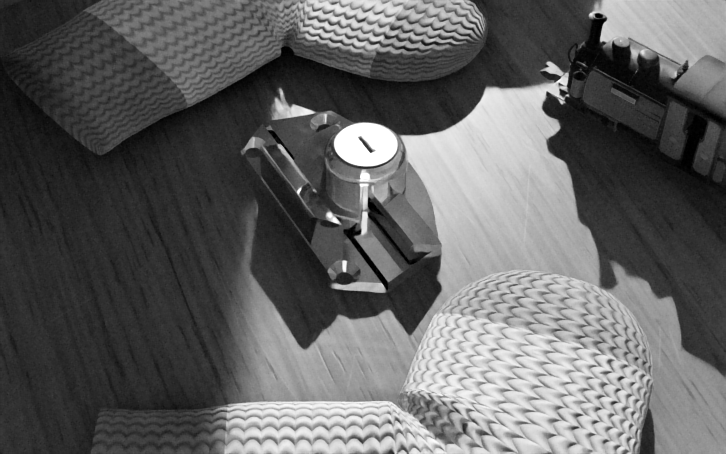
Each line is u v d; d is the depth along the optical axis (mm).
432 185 352
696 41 401
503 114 374
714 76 340
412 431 276
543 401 284
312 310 320
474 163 359
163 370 306
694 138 356
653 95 346
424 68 375
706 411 300
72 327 314
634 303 324
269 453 275
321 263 327
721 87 337
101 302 320
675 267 333
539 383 288
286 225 340
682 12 412
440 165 358
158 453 274
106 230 338
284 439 278
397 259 328
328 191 338
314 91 379
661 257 335
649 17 409
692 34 404
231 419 282
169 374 305
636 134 366
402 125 369
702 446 293
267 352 310
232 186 350
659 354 312
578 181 355
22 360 306
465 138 366
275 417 283
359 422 281
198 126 367
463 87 382
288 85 381
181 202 346
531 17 407
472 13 388
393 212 332
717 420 299
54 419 295
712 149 338
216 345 312
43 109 370
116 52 370
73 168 354
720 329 318
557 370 291
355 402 289
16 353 308
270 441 277
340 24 383
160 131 365
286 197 335
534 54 394
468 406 280
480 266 332
